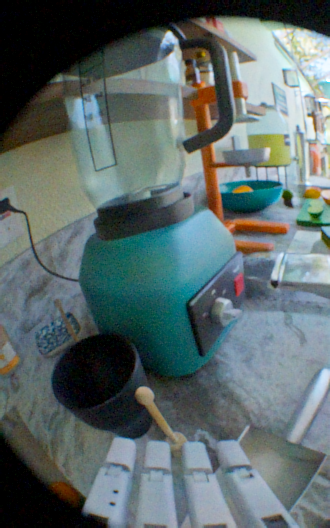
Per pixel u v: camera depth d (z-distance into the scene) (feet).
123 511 0.169
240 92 1.322
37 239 1.316
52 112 0.718
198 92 1.425
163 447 0.356
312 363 0.909
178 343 0.817
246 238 2.081
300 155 3.859
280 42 6.291
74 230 1.535
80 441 0.655
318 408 0.644
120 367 0.765
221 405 0.806
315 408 0.637
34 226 1.271
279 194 2.578
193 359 0.876
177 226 0.798
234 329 1.148
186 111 1.901
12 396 0.787
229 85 0.608
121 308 0.776
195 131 2.674
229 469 0.311
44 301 1.378
